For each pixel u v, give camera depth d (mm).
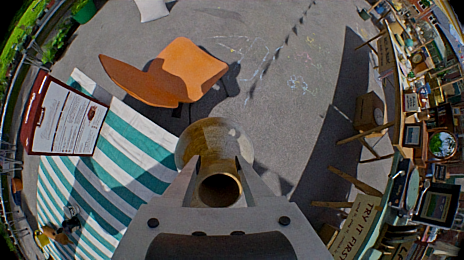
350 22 1677
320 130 1310
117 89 1123
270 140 1238
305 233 58
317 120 1317
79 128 295
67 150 259
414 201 411
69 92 220
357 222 609
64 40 991
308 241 53
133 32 1199
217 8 1345
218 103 1221
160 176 416
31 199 684
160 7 1092
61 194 335
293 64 1357
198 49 817
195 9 1313
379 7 1929
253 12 1392
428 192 403
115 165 398
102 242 347
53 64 976
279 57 1346
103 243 347
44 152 169
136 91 450
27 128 113
